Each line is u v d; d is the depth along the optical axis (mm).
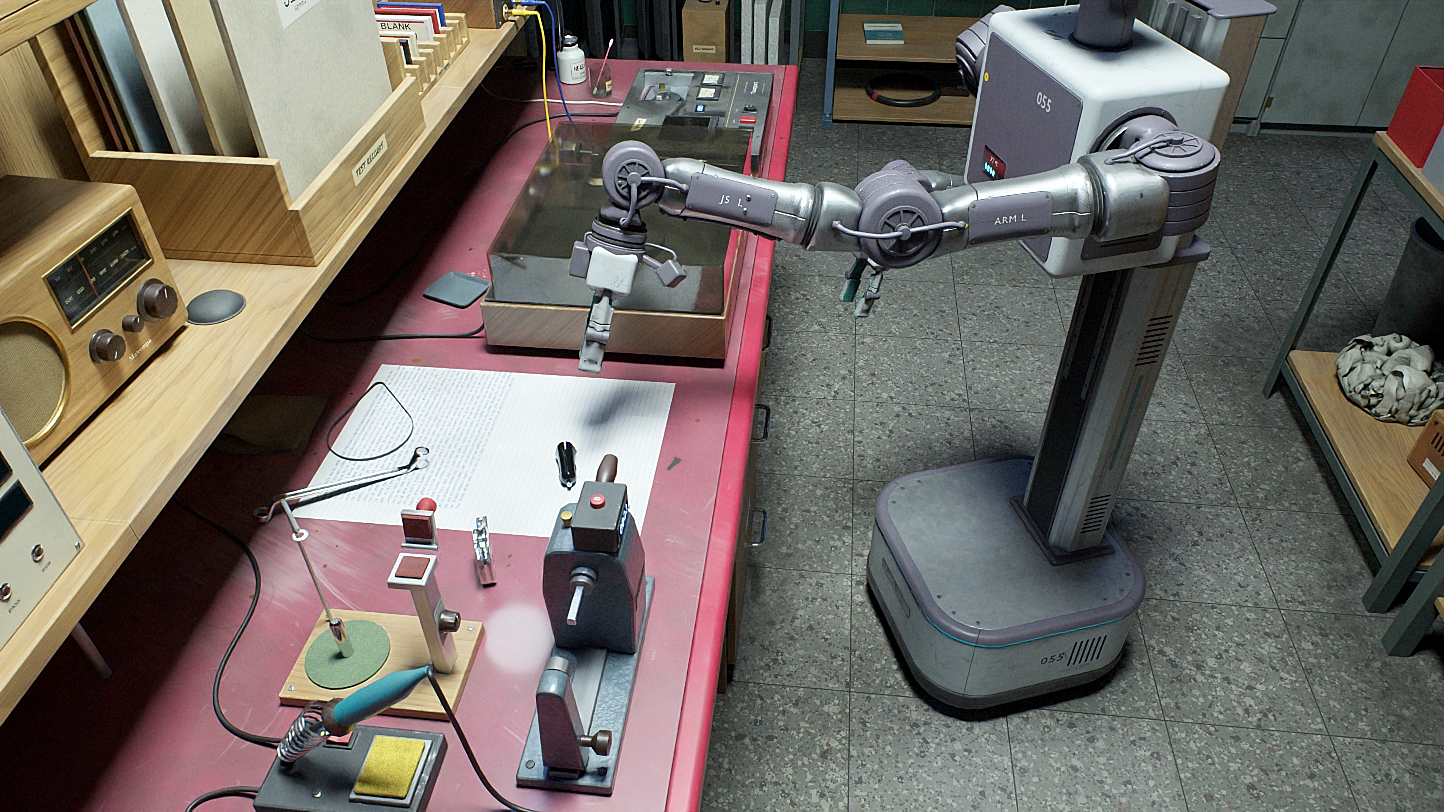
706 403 1346
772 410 2630
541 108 2085
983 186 1166
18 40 700
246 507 1204
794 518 2331
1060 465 1802
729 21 4085
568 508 971
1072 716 1926
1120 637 1857
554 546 934
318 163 1117
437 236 1689
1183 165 1130
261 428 1295
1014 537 1929
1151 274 1486
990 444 2521
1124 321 1551
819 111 4065
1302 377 2481
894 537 1933
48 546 732
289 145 1055
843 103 4026
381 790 887
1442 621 2090
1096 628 1801
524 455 1269
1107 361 1605
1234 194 3504
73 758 951
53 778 935
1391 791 1803
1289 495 2375
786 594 2160
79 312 858
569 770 913
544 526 1175
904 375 2739
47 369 827
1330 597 2141
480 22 1620
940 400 2656
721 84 1928
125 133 1016
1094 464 1731
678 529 1170
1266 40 3608
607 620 988
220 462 1265
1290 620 2095
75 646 1050
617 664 1011
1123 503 2360
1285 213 3399
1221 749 1869
